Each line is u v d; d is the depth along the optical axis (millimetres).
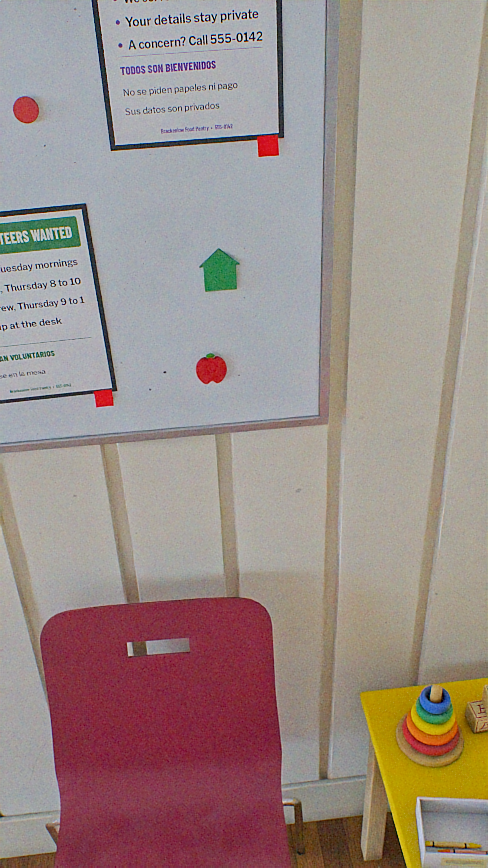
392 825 1869
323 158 1055
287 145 1040
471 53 1015
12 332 1139
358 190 1096
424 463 1361
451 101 1045
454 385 1299
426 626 1590
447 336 1233
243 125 1019
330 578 1503
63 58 958
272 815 1424
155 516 1364
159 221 1077
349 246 1150
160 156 1031
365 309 1194
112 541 1384
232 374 1215
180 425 1254
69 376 1186
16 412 1212
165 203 1065
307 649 1581
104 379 1195
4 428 1225
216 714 1439
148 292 1130
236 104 1004
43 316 1131
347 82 1032
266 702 1431
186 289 1133
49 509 1333
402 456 1348
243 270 1127
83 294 1119
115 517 1374
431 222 1131
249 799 1450
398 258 1156
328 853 1821
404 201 1111
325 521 1426
